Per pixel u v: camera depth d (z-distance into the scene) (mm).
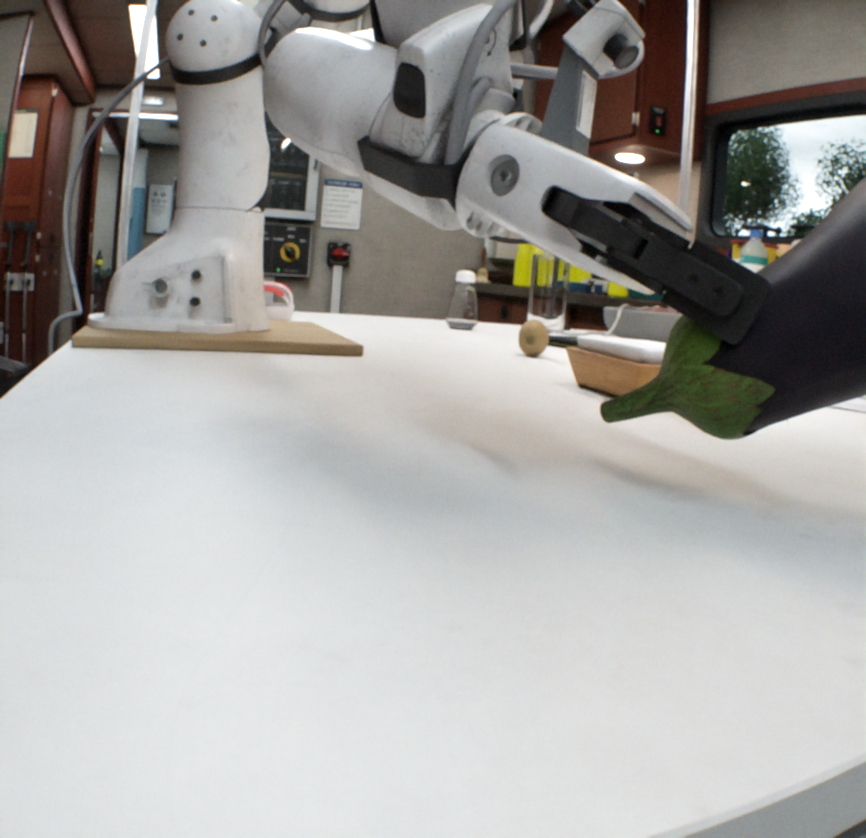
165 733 135
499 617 205
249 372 623
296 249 3069
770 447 489
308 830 114
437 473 354
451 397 581
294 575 221
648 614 213
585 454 421
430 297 3384
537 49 3309
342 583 219
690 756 142
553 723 154
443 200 412
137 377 551
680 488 362
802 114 2224
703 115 2660
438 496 317
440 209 417
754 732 151
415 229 3296
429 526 278
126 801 112
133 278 794
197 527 252
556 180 337
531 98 3351
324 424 441
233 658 169
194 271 804
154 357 669
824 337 294
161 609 188
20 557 206
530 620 205
